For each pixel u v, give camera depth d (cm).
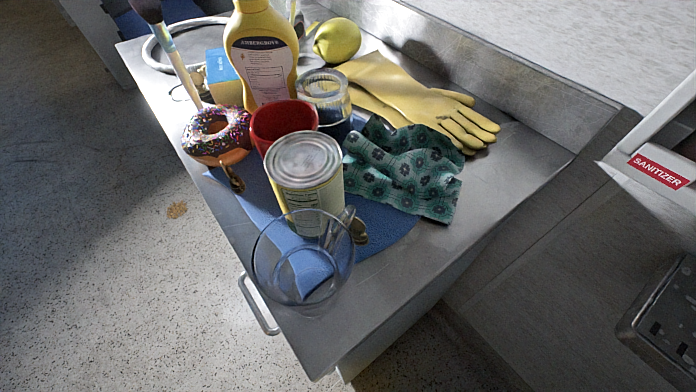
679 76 30.7
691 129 23.2
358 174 39.0
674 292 34.5
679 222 37.1
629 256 44.3
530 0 37.9
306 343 27.5
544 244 55.9
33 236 136.9
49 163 164.2
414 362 105.3
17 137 177.0
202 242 134.3
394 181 37.8
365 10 60.4
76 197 150.0
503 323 81.6
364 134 41.4
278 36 35.3
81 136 177.0
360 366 72.8
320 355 26.9
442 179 34.7
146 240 135.2
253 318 114.6
